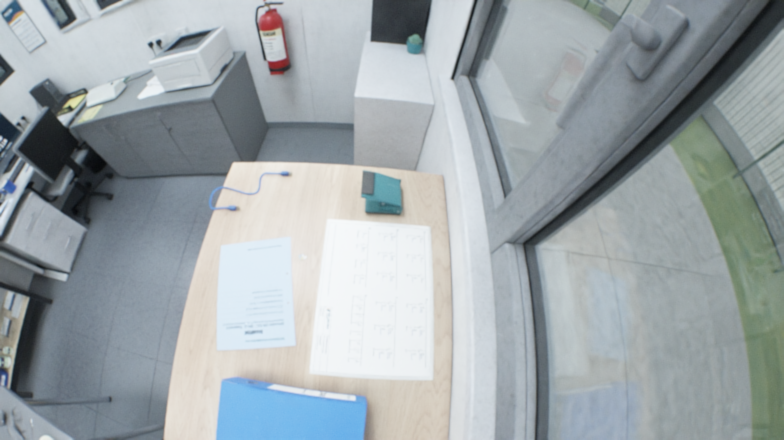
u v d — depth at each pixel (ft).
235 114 4.793
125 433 2.729
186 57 3.261
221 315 2.034
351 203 2.461
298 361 1.928
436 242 2.327
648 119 0.464
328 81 5.272
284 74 5.092
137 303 4.768
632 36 0.327
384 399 1.835
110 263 5.099
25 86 3.335
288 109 6.082
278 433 1.516
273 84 5.346
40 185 4.569
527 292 1.210
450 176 2.425
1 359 2.927
